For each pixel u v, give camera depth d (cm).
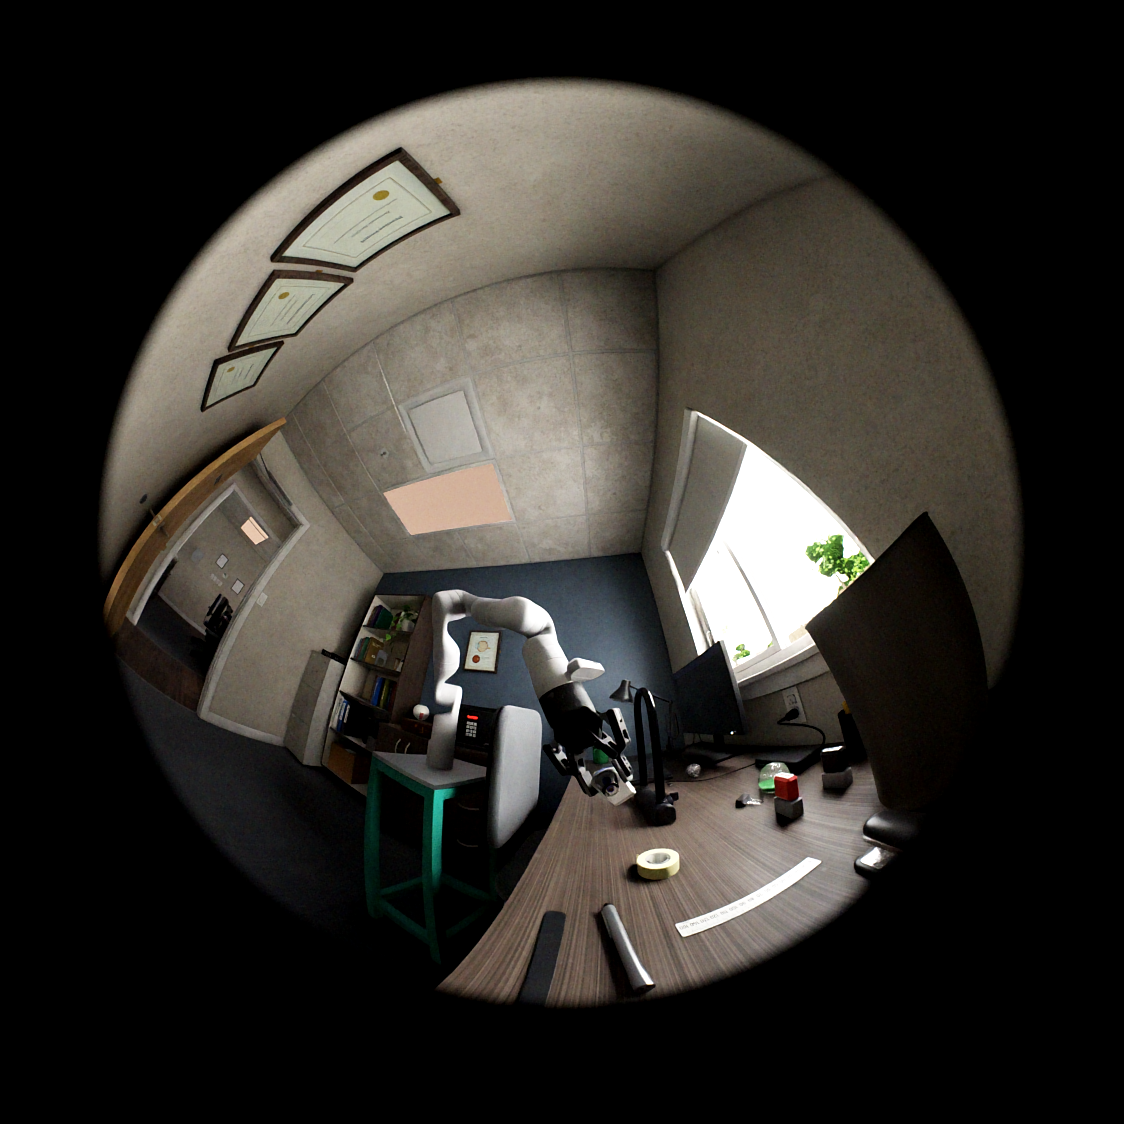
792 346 22.7
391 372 92.1
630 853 11.7
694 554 109.9
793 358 24.3
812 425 27.0
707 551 94.8
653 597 180.9
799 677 32.3
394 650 166.7
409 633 151.2
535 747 64.2
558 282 67.1
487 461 147.5
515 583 212.5
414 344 83.0
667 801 23.1
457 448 138.4
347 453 126.6
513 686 143.5
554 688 28.3
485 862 33.5
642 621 167.4
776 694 39.7
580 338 91.2
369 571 222.0
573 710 25.4
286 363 33.1
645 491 166.8
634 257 46.6
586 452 144.6
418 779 31.5
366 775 72.7
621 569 207.2
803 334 18.0
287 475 108.2
